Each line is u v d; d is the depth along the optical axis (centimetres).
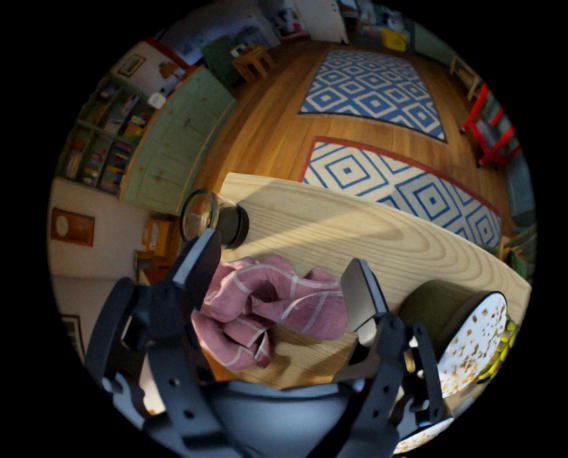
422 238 12.6
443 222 65.4
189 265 5.2
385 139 83.9
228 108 137.8
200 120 116.4
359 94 92.7
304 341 15.4
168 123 86.1
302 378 14.6
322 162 97.1
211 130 134.8
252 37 133.9
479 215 51.3
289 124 111.5
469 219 55.9
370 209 15.0
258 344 15.6
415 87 71.4
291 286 12.3
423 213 71.5
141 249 130.8
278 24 154.1
